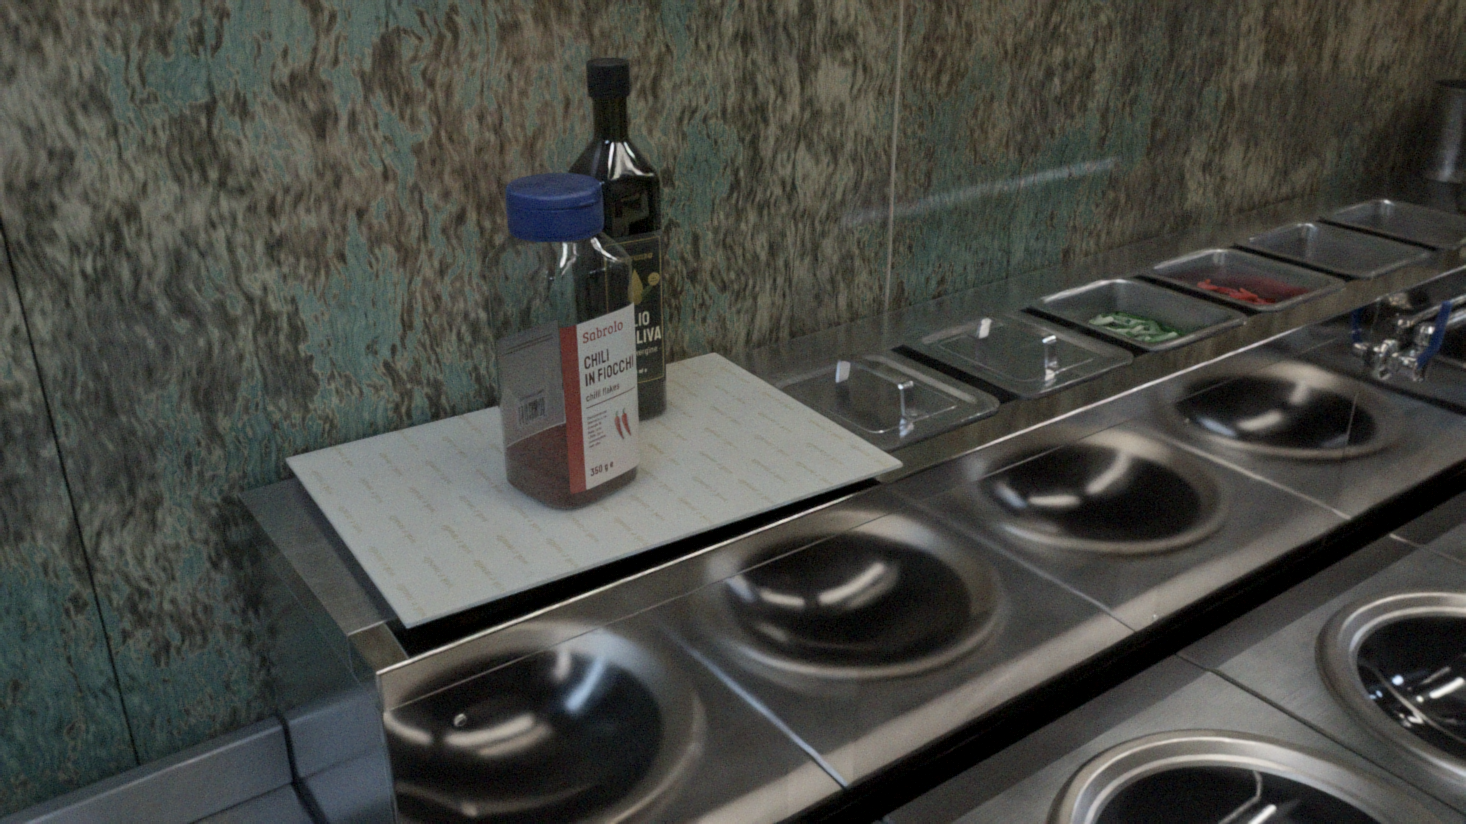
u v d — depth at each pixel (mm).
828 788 1087
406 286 1018
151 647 995
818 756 1064
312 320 981
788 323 1276
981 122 1340
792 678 1009
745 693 982
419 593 824
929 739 1153
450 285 1040
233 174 910
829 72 1197
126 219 878
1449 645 1368
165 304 912
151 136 869
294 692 992
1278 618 1378
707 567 908
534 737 869
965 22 1278
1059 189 1452
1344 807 1120
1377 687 1300
